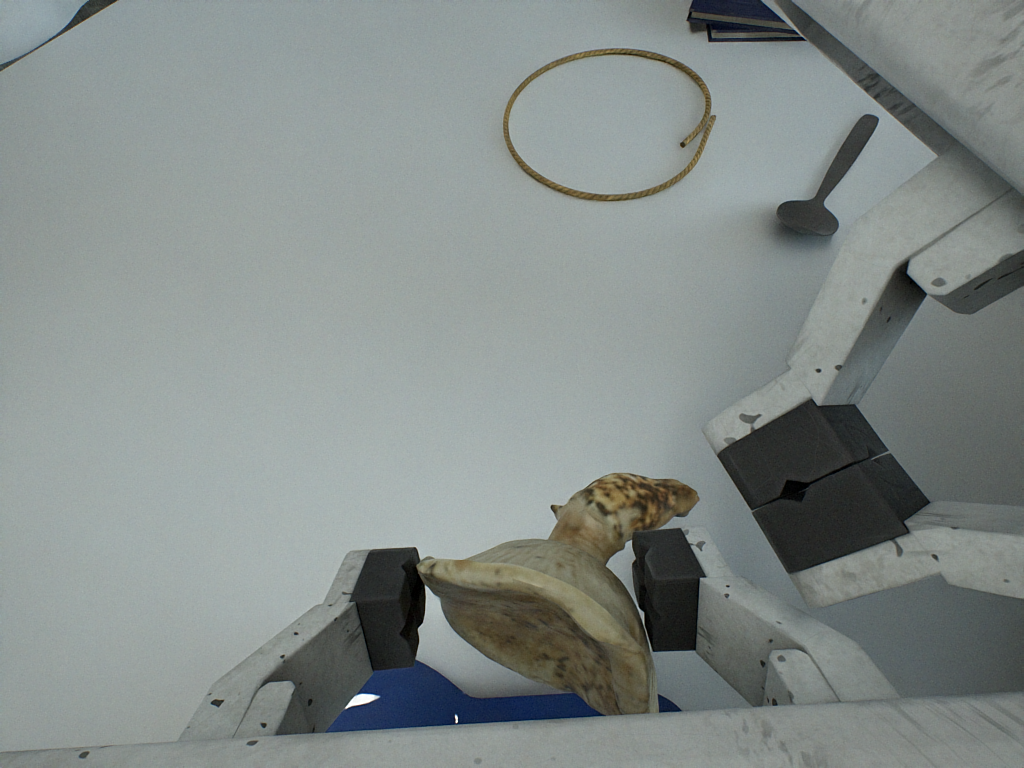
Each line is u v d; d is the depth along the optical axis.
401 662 0.098
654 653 0.242
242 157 0.440
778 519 0.071
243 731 0.069
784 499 0.070
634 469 0.286
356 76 0.490
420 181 0.412
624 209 0.384
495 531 0.274
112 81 0.511
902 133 0.407
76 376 0.338
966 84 0.050
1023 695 0.057
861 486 0.063
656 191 0.387
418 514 0.280
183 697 0.244
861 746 0.053
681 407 0.302
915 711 0.057
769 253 0.355
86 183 0.435
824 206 0.369
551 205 0.390
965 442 0.282
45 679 0.251
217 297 0.365
